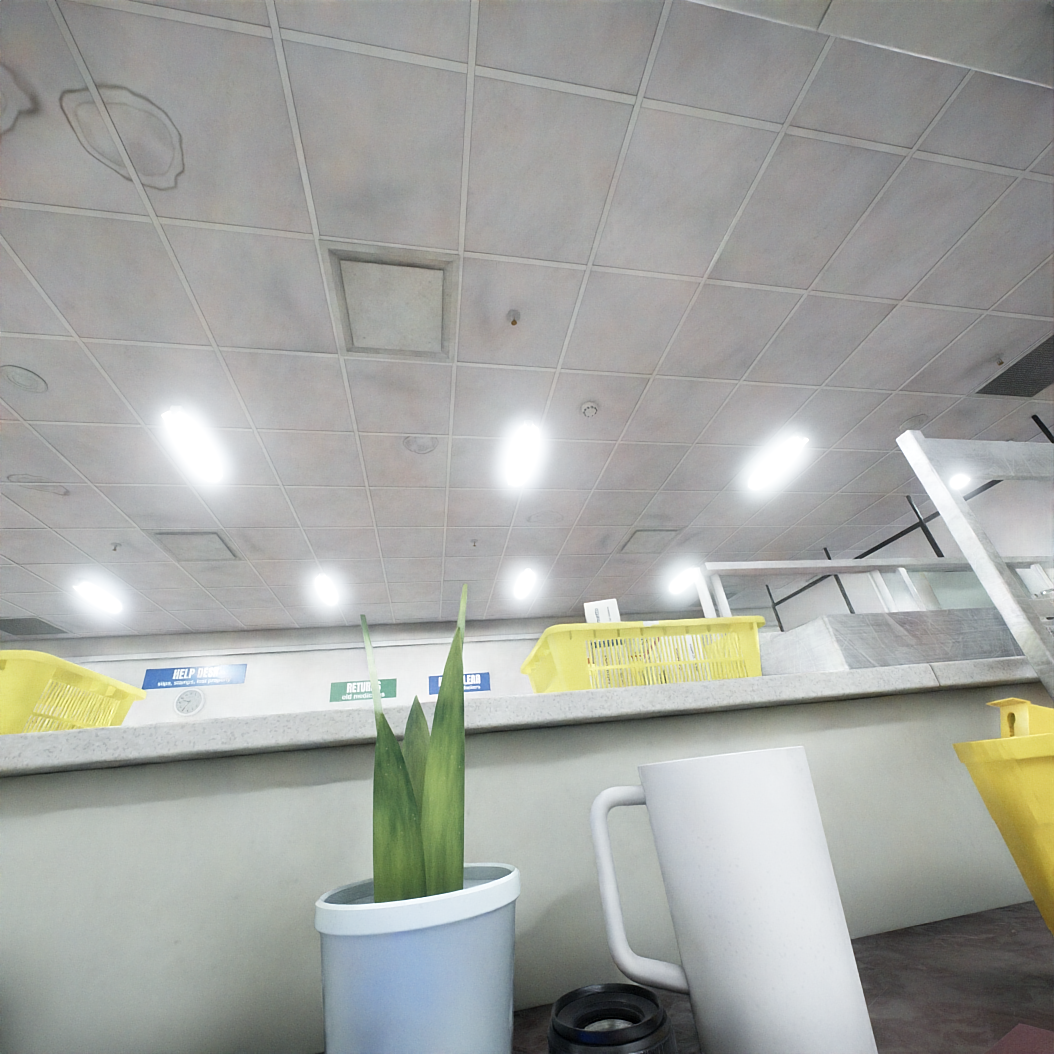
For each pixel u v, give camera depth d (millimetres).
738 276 2322
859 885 486
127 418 2714
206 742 413
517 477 3492
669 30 1524
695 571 1064
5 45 1405
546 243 2084
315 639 6023
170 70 1487
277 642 5927
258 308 2211
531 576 5190
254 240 1949
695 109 1712
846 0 630
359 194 1842
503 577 5312
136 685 5440
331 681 5820
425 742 390
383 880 291
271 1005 372
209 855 409
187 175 1731
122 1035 351
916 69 1679
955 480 4253
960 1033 292
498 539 4495
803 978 264
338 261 2065
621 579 5741
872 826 517
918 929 461
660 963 314
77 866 391
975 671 588
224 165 1716
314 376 2589
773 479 4048
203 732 417
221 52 1464
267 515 3735
